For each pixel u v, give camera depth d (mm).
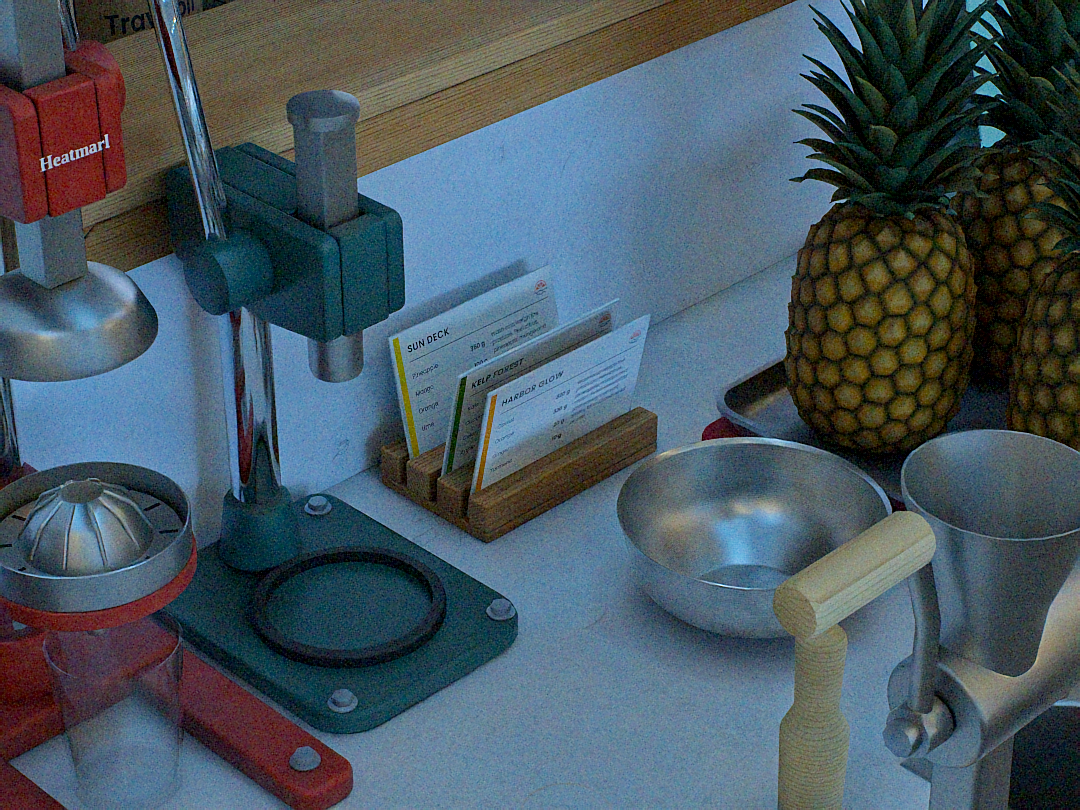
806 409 1620
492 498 1562
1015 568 1069
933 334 1563
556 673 1451
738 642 1477
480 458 1551
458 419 1562
